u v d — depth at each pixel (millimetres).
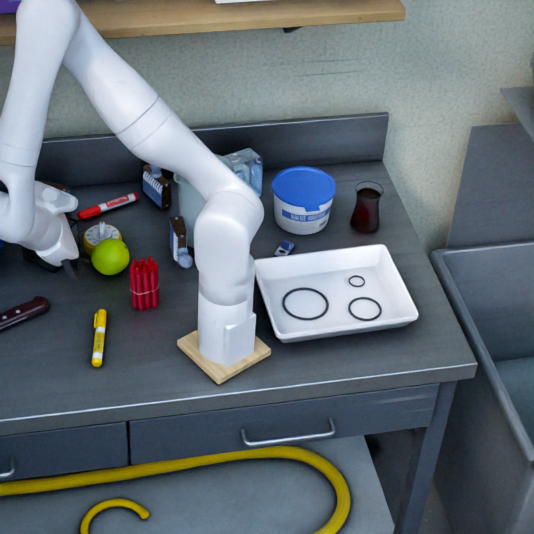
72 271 1962
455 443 2592
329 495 2578
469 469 2516
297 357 1976
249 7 1942
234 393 1909
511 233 2623
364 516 2539
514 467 2255
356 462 2654
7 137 1666
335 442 2696
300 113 2366
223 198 1757
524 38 2348
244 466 2631
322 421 2011
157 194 2255
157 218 2246
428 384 2003
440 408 2083
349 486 2600
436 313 2075
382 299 2092
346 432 2047
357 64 2310
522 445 2184
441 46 2321
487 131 2399
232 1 1949
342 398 1979
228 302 1839
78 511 2515
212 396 1902
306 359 1974
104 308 2047
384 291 2108
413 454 2213
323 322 2039
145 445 1959
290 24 1934
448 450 2645
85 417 1874
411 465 2233
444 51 2331
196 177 1772
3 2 1878
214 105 2309
